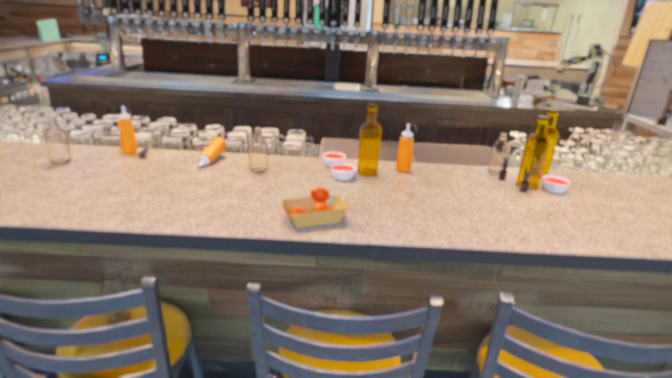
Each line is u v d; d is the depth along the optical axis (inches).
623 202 64.36
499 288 65.62
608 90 309.47
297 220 51.24
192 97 135.81
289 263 64.25
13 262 64.71
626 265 49.96
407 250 49.49
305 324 40.23
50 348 71.17
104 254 63.98
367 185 65.30
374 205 58.84
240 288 66.09
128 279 65.66
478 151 88.73
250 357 71.47
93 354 52.82
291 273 64.92
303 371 43.85
